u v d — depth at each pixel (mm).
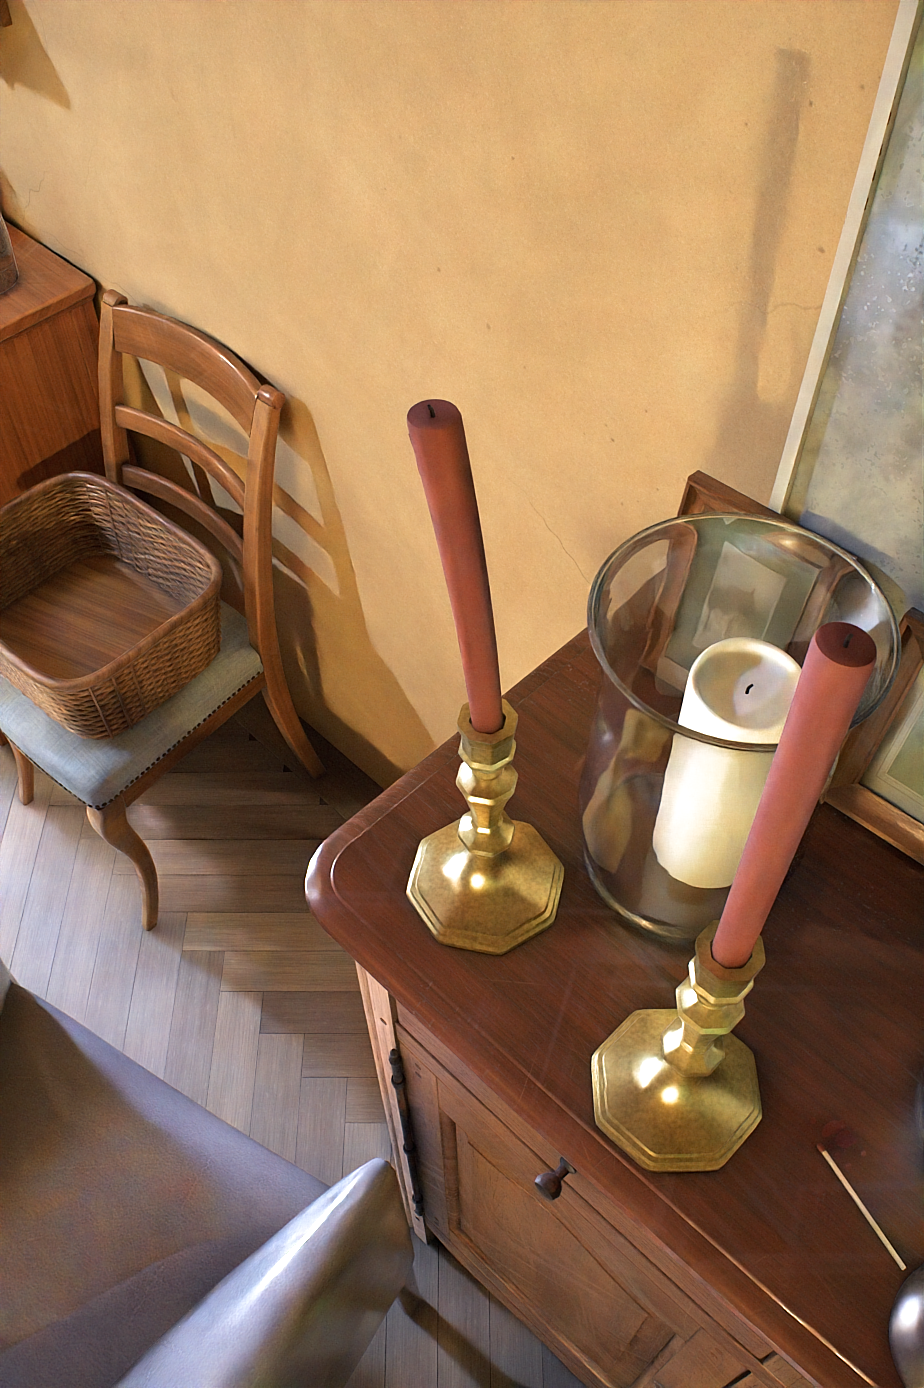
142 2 1352
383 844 962
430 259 1256
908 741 922
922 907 923
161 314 1753
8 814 2265
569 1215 1031
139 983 2046
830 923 915
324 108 1231
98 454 2124
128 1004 2021
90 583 1988
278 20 1198
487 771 782
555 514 1365
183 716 1848
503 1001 877
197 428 1957
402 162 1194
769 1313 740
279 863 2199
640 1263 955
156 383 1973
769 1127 815
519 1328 1697
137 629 1922
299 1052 1970
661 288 1044
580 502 1317
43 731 1813
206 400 1868
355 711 2174
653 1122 798
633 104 944
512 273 1175
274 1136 1880
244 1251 1333
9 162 1891
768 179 895
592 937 910
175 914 2131
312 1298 1079
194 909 2138
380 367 1450
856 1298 742
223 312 1659
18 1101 1433
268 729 2392
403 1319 1706
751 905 590
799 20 795
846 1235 768
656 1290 972
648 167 973
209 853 2212
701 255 989
